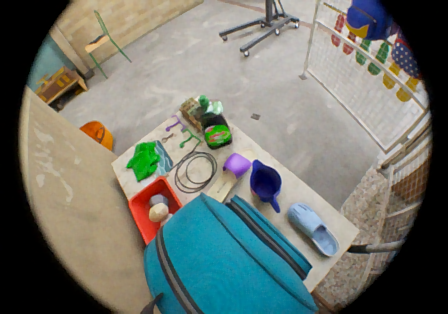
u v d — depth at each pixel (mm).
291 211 543
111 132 1992
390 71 940
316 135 1522
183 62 2422
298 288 207
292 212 543
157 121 1941
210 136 668
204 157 741
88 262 358
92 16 2410
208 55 2400
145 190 635
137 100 2190
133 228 667
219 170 700
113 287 363
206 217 254
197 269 204
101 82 2599
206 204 275
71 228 390
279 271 208
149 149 800
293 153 1478
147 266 239
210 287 189
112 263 428
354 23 856
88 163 715
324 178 1329
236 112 1807
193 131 821
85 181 603
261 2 3010
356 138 1438
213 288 187
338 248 465
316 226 485
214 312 174
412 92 840
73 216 428
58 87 2277
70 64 2516
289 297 188
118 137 1930
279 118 1678
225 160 717
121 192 809
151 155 787
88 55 2720
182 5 3242
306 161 1423
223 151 740
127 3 2632
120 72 2625
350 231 512
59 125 689
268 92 1867
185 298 185
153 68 2489
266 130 1637
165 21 3236
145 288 458
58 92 2314
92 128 1845
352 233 508
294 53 2119
